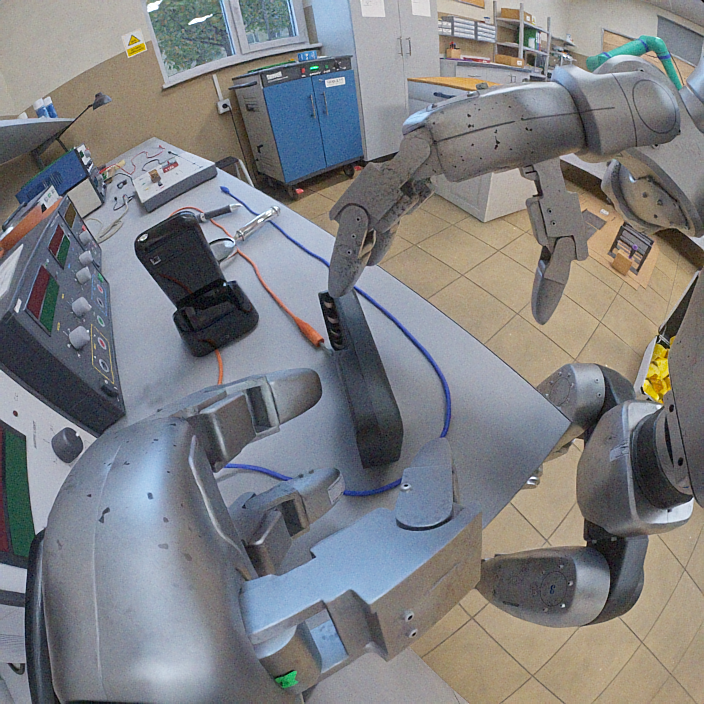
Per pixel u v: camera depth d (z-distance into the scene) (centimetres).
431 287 139.0
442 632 63.4
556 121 8.6
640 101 5.9
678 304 79.3
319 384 15.5
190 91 140.9
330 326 24.2
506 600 26.5
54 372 17.6
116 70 99.4
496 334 119.9
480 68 185.7
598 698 32.1
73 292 25.1
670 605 42.4
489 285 136.2
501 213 167.4
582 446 87.8
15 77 52.9
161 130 148.7
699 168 5.8
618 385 27.5
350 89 158.1
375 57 153.9
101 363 25.3
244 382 12.7
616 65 5.8
